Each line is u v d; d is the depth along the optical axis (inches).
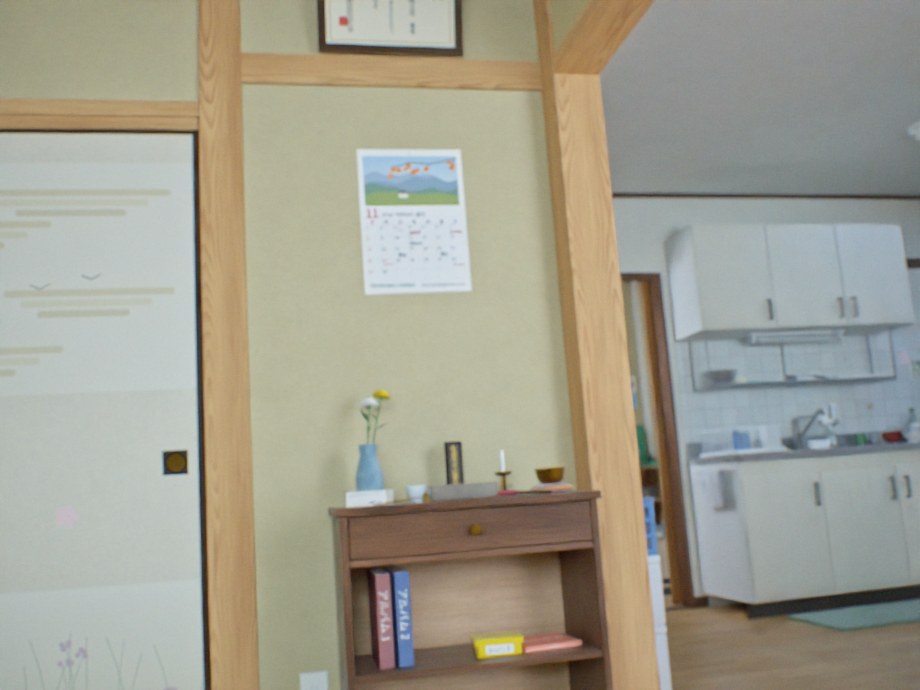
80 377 87.62
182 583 86.17
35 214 89.48
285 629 86.99
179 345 90.09
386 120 98.46
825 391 205.25
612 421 92.44
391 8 98.60
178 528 87.00
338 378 92.38
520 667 90.15
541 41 102.10
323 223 94.96
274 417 90.38
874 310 195.48
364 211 95.97
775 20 128.57
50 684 82.25
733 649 143.04
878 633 146.59
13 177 89.68
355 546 78.02
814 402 204.17
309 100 97.08
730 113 161.58
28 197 89.63
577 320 93.64
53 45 92.50
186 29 95.71
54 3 93.30
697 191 205.58
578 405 93.93
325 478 90.33
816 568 172.59
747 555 171.26
